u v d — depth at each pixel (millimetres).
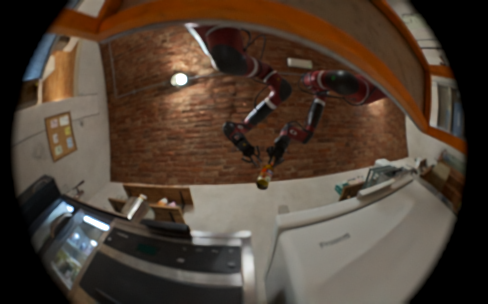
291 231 297
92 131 1325
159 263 226
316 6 134
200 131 1747
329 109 1737
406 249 99
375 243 178
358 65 167
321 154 1741
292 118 1744
